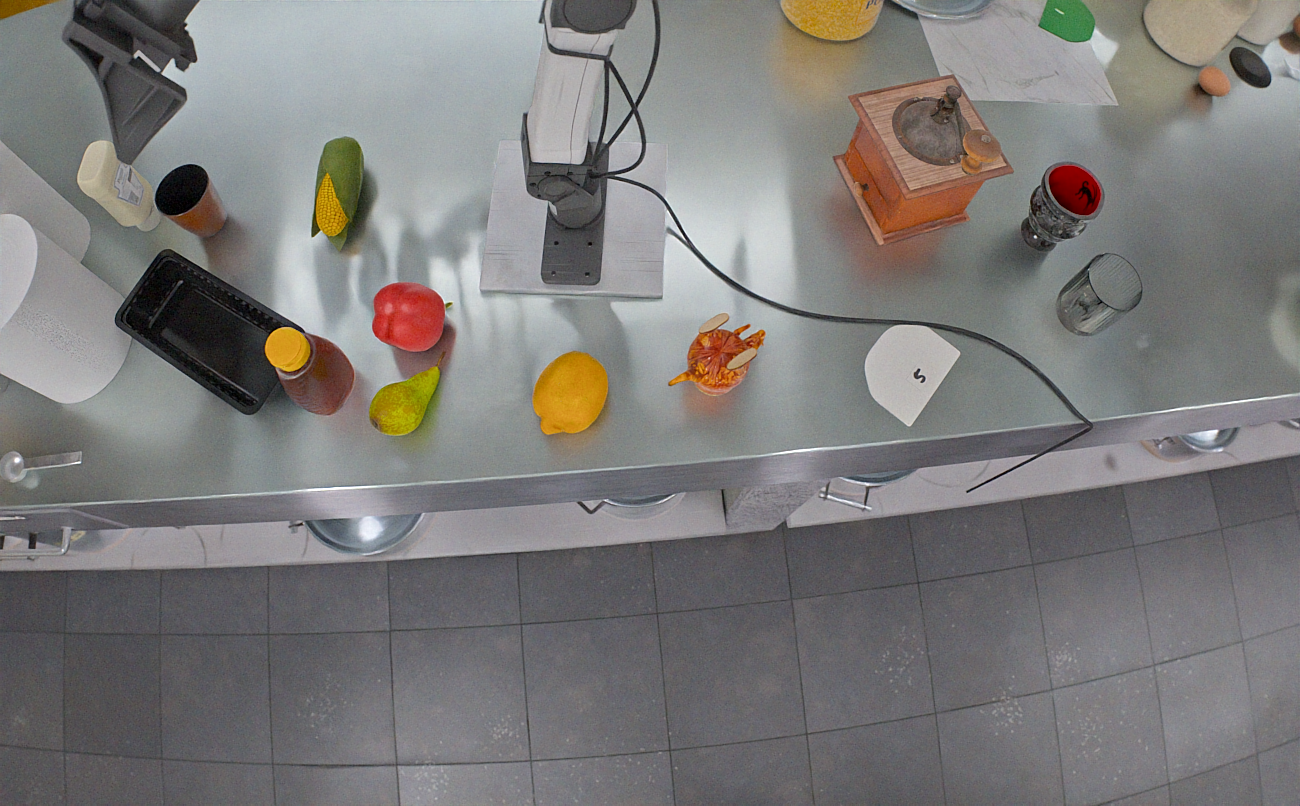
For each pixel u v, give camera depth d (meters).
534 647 1.628
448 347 0.881
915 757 1.544
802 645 1.627
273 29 1.050
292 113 0.995
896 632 1.633
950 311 0.896
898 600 1.656
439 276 0.911
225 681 1.590
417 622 1.642
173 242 0.932
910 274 0.912
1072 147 0.980
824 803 1.516
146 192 0.903
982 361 0.876
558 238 0.903
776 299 0.900
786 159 0.964
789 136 0.976
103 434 0.847
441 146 0.972
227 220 0.941
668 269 0.912
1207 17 0.944
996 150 0.690
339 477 0.832
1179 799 1.482
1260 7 1.001
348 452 0.842
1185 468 1.562
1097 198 0.834
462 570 1.680
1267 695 1.550
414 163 0.963
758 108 0.990
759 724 1.574
